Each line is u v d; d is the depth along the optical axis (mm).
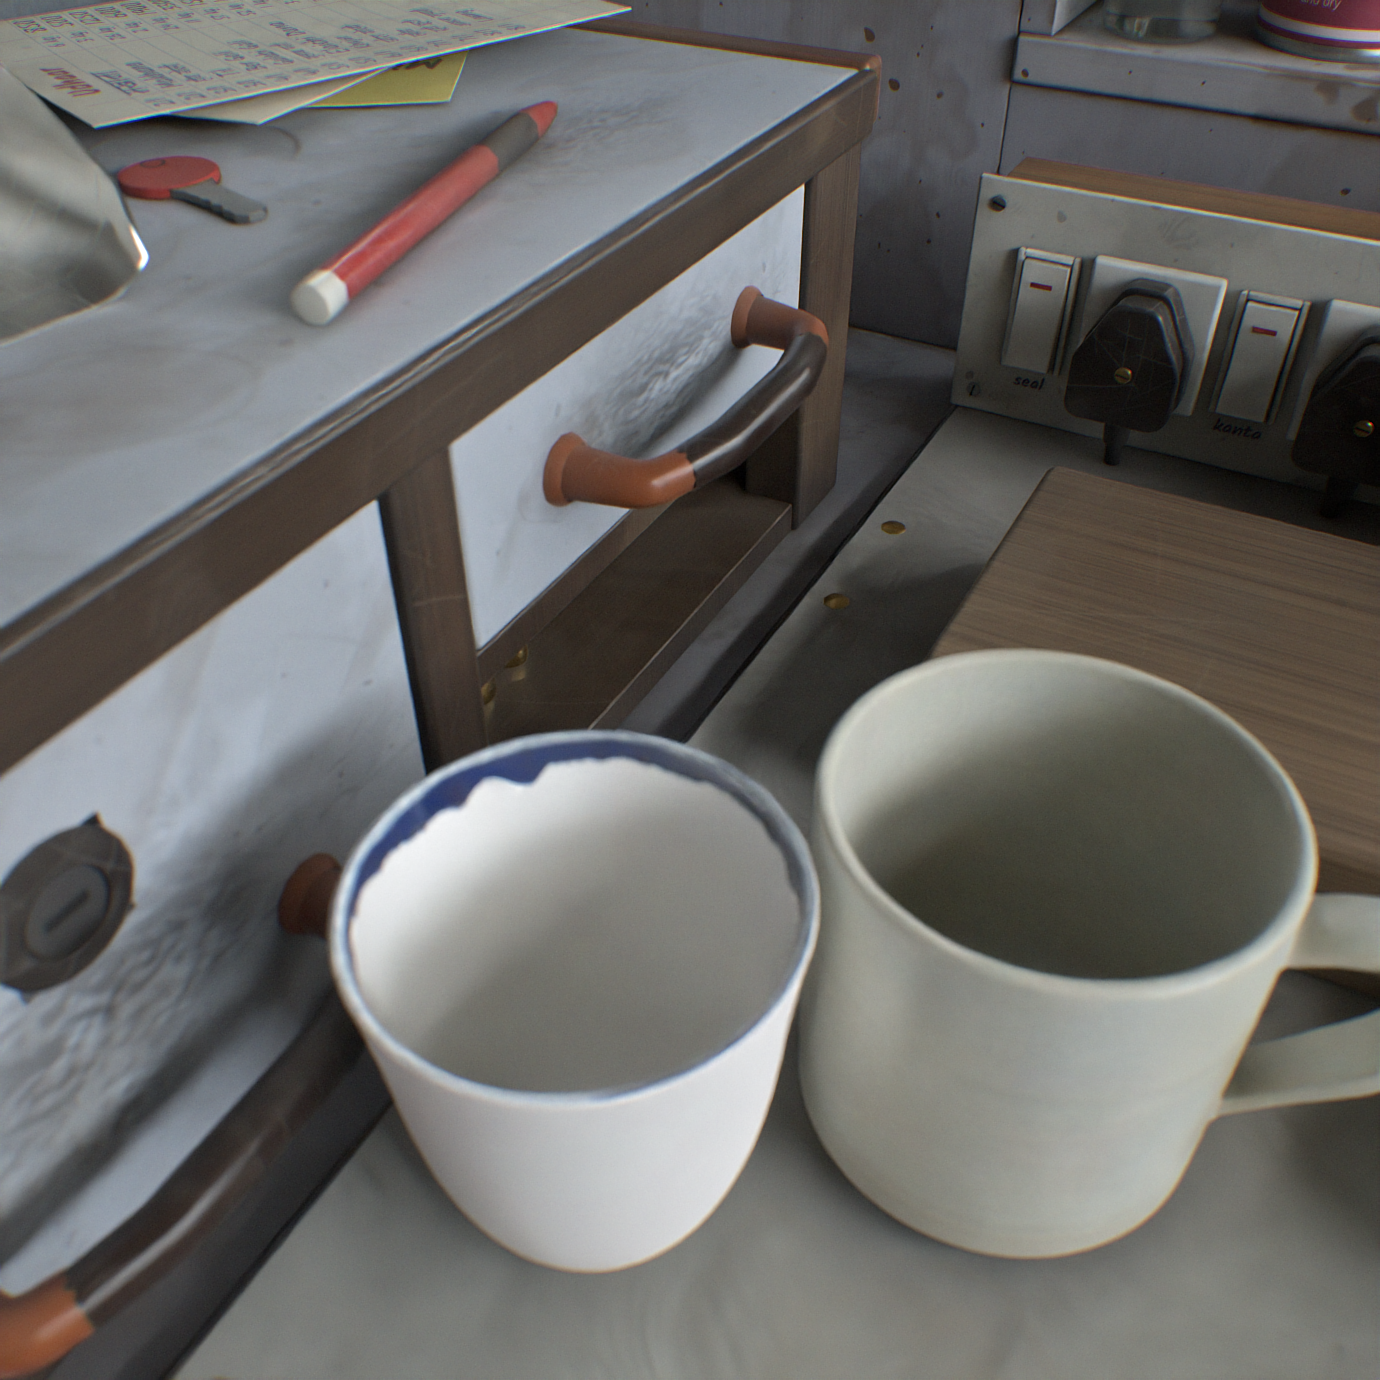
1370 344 434
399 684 296
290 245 301
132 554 205
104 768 225
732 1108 213
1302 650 350
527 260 294
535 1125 195
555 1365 251
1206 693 337
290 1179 294
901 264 595
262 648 251
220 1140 236
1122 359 462
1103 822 286
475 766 245
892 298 606
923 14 529
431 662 301
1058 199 473
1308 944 231
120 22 414
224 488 220
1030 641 353
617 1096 191
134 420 239
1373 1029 250
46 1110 238
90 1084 246
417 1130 220
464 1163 214
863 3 538
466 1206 231
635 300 316
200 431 236
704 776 245
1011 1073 220
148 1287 224
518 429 307
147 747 232
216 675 242
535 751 249
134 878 240
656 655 417
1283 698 335
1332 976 316
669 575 450
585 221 312
